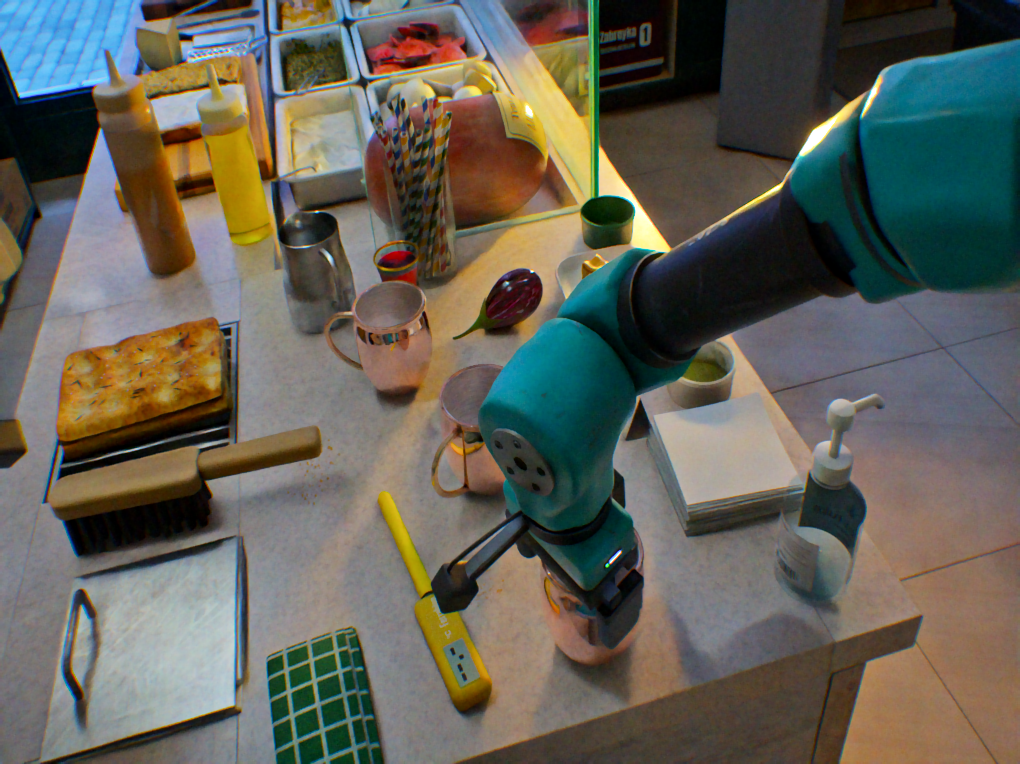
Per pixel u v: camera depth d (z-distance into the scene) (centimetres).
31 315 292.0
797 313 260.3
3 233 63.1
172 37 183.1
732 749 79.2
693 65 363.2
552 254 121.1
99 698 74.4
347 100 166.3
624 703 71.1
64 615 82.1
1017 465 210.2
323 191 144.0
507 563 82.5
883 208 34.6
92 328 116.6
